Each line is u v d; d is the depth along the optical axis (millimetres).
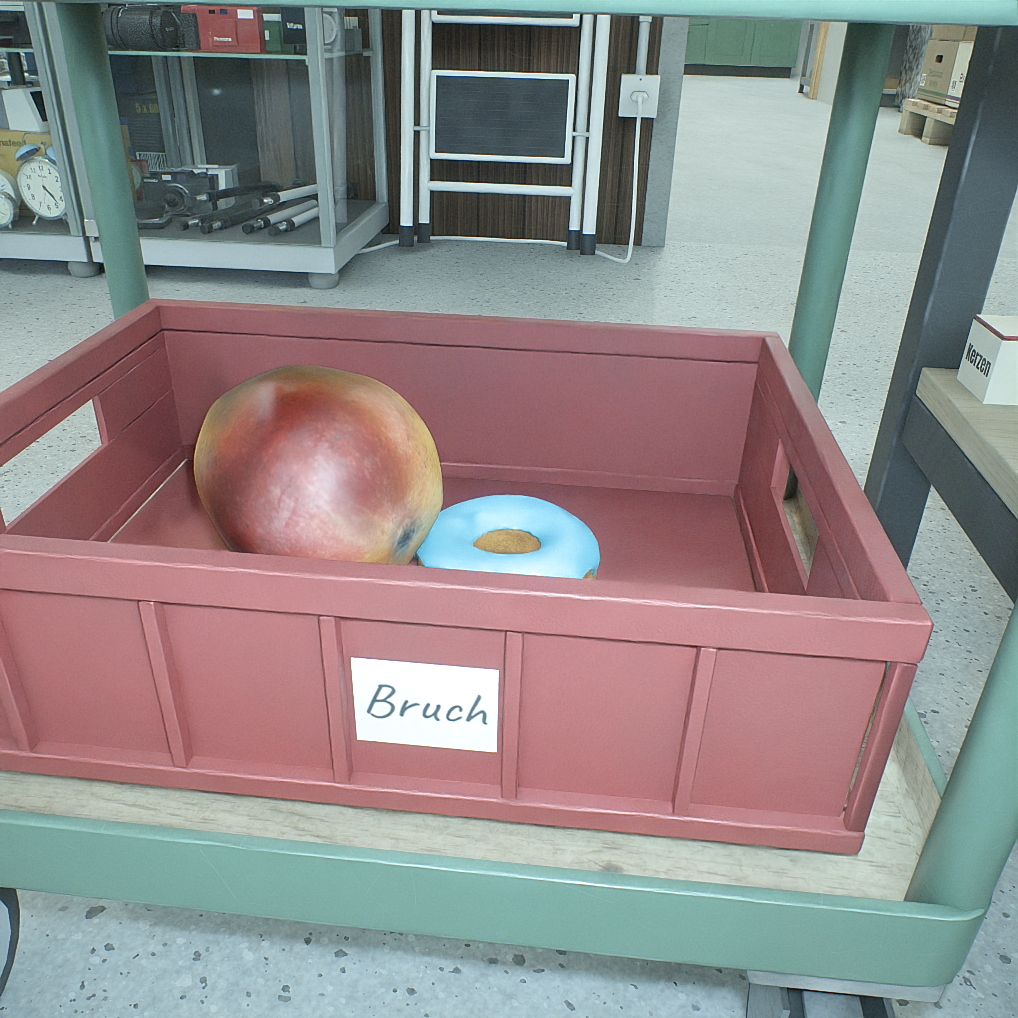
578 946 322
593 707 322
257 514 395
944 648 710
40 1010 437
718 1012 445
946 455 608
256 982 453
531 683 320
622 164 1853
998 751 268
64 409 466
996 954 476
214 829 352
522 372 559
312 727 342
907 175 2935
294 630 319
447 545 454
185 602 308
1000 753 267
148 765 352
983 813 278
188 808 360
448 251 1843
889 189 2675
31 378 445
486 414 575
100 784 370
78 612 326
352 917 328
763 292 1624
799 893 303
